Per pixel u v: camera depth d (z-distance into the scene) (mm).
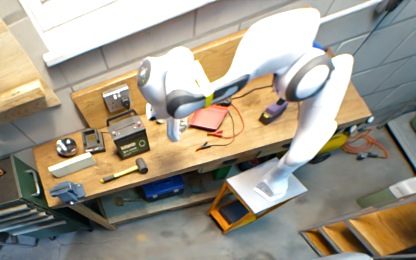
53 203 995
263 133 853
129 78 770
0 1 523
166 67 440
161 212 1667
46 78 733
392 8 708
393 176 1537
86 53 681
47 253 1982
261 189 989
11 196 1020
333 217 1580
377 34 836
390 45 902
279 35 384
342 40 831
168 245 1783
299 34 383
